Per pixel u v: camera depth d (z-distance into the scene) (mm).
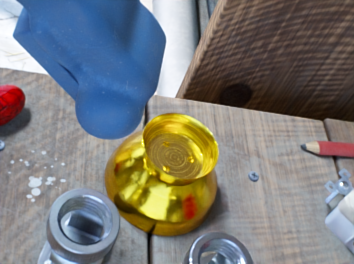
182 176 344
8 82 391
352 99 552
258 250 369
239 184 399
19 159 355
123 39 120
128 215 348
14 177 346
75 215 316
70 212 335
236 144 422
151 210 341
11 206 334
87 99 129
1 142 356
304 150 441
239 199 390
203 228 366
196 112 430
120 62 122
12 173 348
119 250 338
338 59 501
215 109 438
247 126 438
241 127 435
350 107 562
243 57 492
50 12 110
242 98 540
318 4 445
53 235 278
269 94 538
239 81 519
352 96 548
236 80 518
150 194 340
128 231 348
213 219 373
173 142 359
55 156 365
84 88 129
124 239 343
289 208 399
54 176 356
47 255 314
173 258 346
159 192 339
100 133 131
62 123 384
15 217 330
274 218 390
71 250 276
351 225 382
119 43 118
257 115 449
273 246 375
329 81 526
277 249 374
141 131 377
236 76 513
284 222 390
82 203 301
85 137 382
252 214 386
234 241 309
